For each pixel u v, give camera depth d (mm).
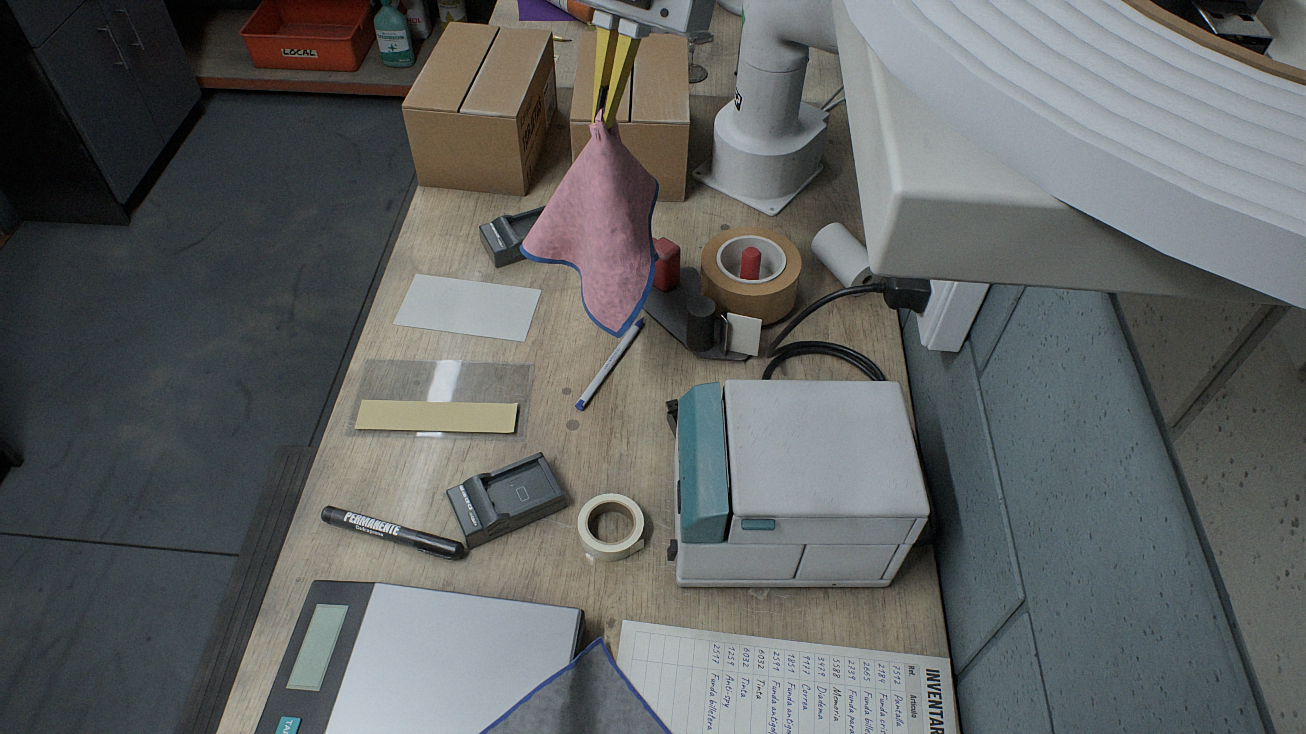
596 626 725
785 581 737
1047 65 152
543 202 1073
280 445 1840
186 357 1988
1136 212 137
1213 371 397
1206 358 401
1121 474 472
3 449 1732
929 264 159
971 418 720
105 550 1668
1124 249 153
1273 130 141
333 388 1942
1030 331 610
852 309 969
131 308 2083
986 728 636
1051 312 577
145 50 2256
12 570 1633
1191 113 144
